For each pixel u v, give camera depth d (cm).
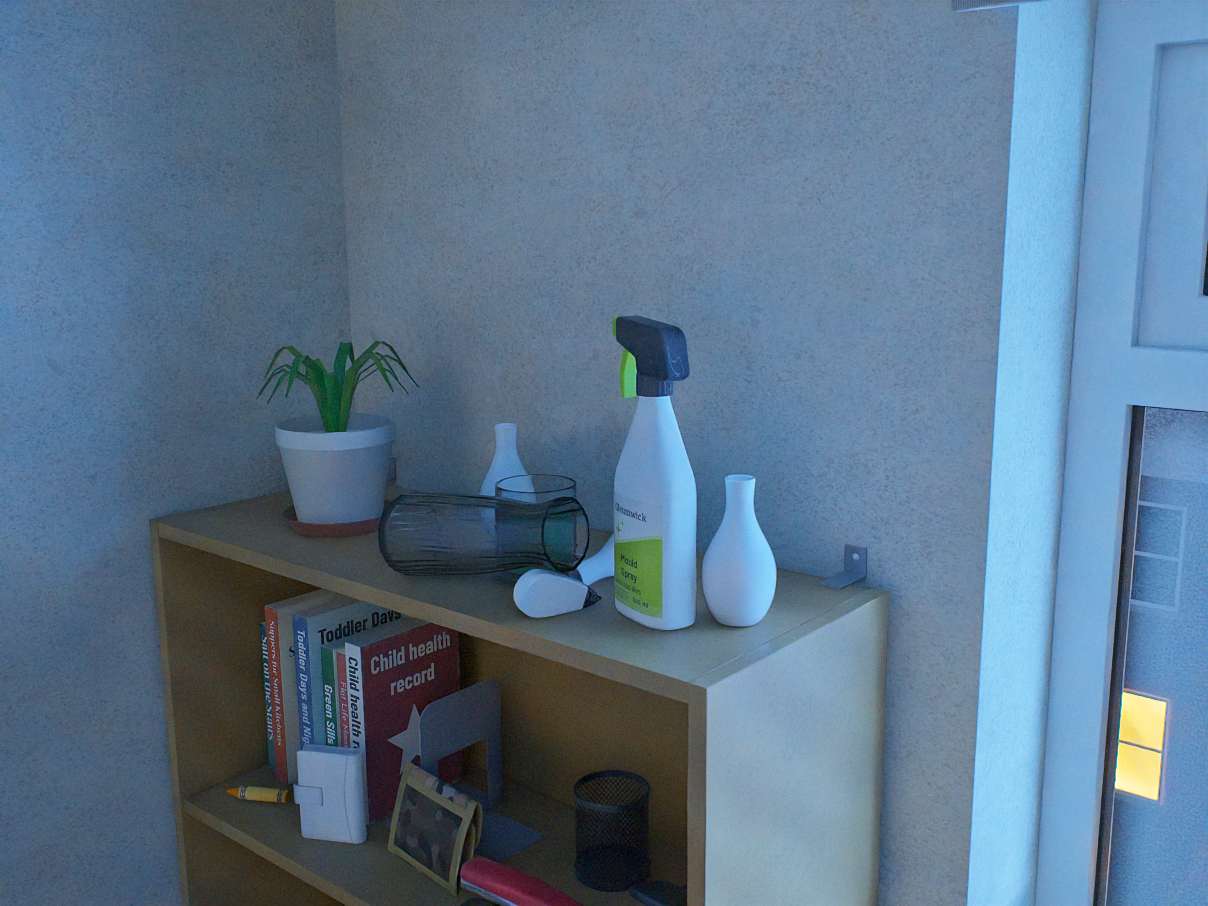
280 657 143.9
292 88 148.1
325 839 134.0
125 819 142.6
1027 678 118.0
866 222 108.4
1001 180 99.8
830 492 115.3
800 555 118.7
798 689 98.4
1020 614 114.2
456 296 145.2
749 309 118.0
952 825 112.4
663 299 124.8
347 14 150.0
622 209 126.4
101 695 138.3
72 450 132.1
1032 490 112.7
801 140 111.4
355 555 122.7
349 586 114.7
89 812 138.9
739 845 94.0
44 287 127.6
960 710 110.0
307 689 140.4
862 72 106.4
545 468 139.9
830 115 109.0
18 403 126.9
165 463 140.9
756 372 118.7
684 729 128.0
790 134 112.0
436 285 147.2
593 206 128.9
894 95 104.7
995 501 105.7
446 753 133.7
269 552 124.1
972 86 100.2
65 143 127.5
